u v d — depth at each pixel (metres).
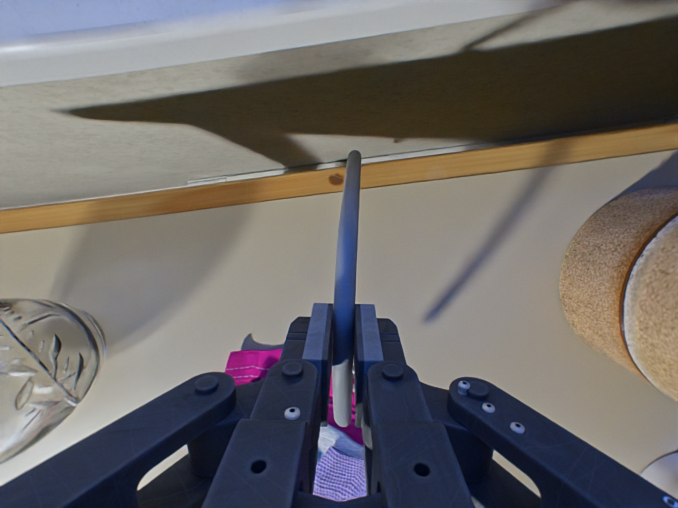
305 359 0.092
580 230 0.193
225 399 0.076
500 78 0.311
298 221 0.202
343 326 0.118
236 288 0.211
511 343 0.209
